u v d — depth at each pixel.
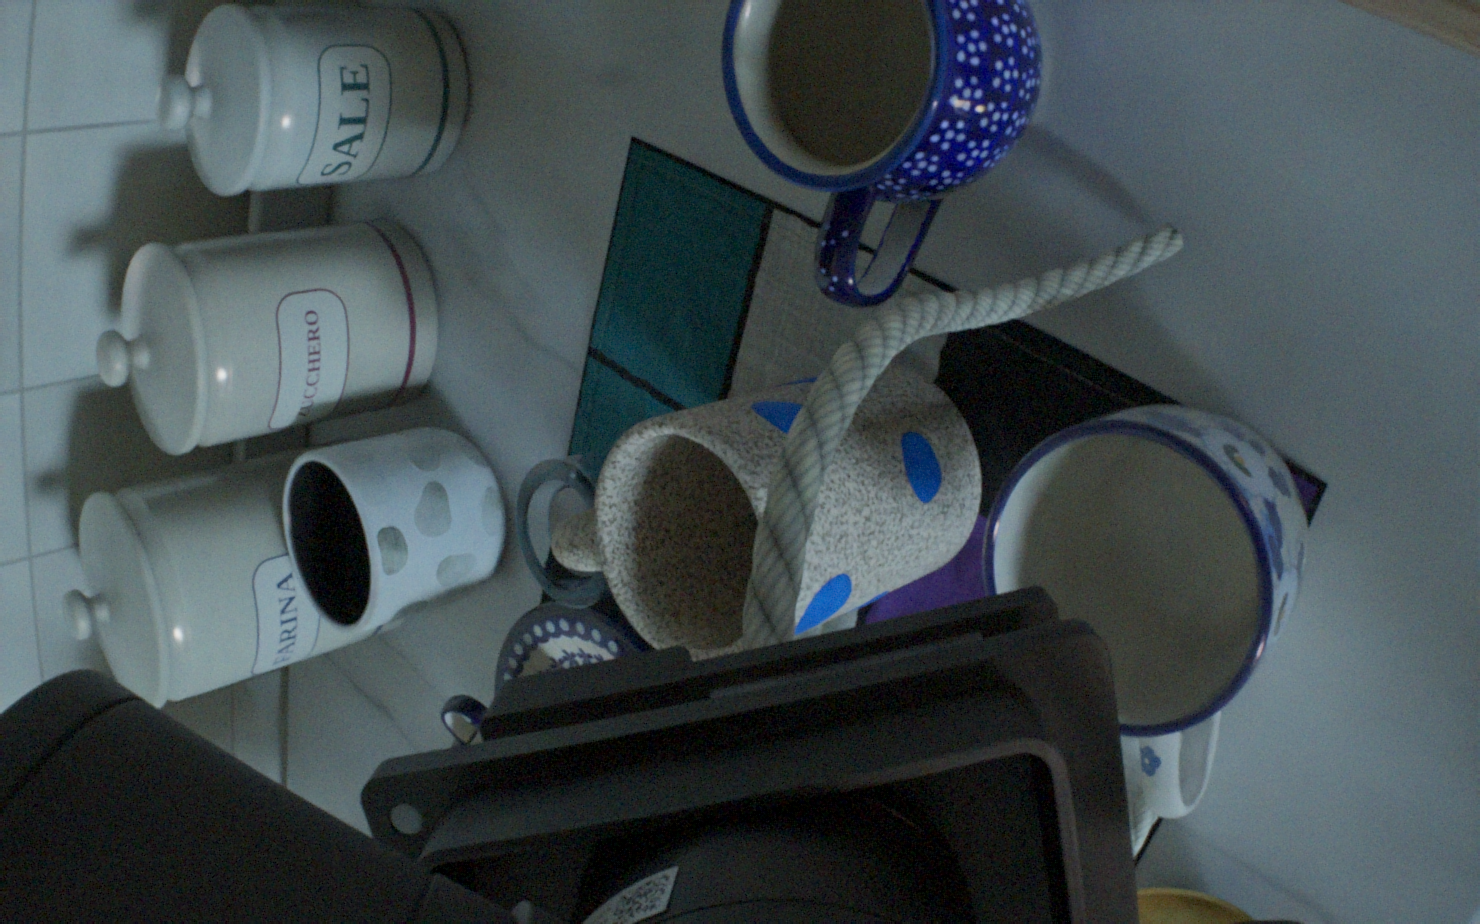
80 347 0.644
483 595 0.668
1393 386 0.333
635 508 0.415
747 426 0.376
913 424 0.419
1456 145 0.305
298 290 0.579
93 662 0.744
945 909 0.138
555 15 0.545
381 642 0.757
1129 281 0.388
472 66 0.591
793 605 0.227
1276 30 0.335
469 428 0.646
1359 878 0.364
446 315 0.642
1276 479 0.321
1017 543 0.365
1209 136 0.358
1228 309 0.366
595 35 0.530
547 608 0.597
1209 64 0.353
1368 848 0.360
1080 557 0.387
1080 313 0.403
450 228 0.626
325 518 0.640
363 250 0.616
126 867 0.075
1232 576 0.373
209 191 0.665
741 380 0.510
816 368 0.482
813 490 0.233
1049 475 0.362
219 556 0.608
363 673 0.782
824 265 0.380
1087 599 0.384
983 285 0.426
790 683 0.168
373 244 0.623
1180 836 0.410
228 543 0.614
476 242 0.614
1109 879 0.166
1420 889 0.348
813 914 0.124
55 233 0.600
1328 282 0.342
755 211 0.488
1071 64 0.385
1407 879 0.351
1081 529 0.387
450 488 0.603
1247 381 0.367
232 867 0.080
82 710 0.086
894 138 0.424
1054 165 0.398
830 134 0.417
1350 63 0.321
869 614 0.488
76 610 0.588
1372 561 0.347
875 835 0.146
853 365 0.252
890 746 0.150
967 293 0.315
